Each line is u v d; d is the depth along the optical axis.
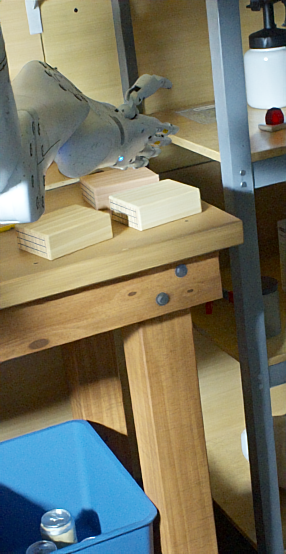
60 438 1.914
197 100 2.010
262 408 1.745
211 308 1.932
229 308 1.947
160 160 2.017
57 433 1.909
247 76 1.869
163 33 1.936
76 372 1.897
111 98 1.932
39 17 1.821
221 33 1.493
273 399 2.326
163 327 1.477
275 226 2.180
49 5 1.828
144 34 1.920
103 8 1.871
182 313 1.484
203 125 1.812
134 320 1.409
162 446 1.543
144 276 1.394
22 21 1.816
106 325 1.393
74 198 1.605
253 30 2.013
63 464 1.930
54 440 1.910
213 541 1.645
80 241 1.355
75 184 1.686
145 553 1.613
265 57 1.824
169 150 2.018
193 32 1.961
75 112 0.984
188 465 1.575
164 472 1.560
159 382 1.504
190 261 1.417
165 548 1.633
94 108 1.110
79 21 1.860
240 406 2.292
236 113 1.545
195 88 2.000
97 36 1.883
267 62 1.825
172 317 1.478
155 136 1.275
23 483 1.906
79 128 1.055
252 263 1.643
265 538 1.841
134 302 1.400
